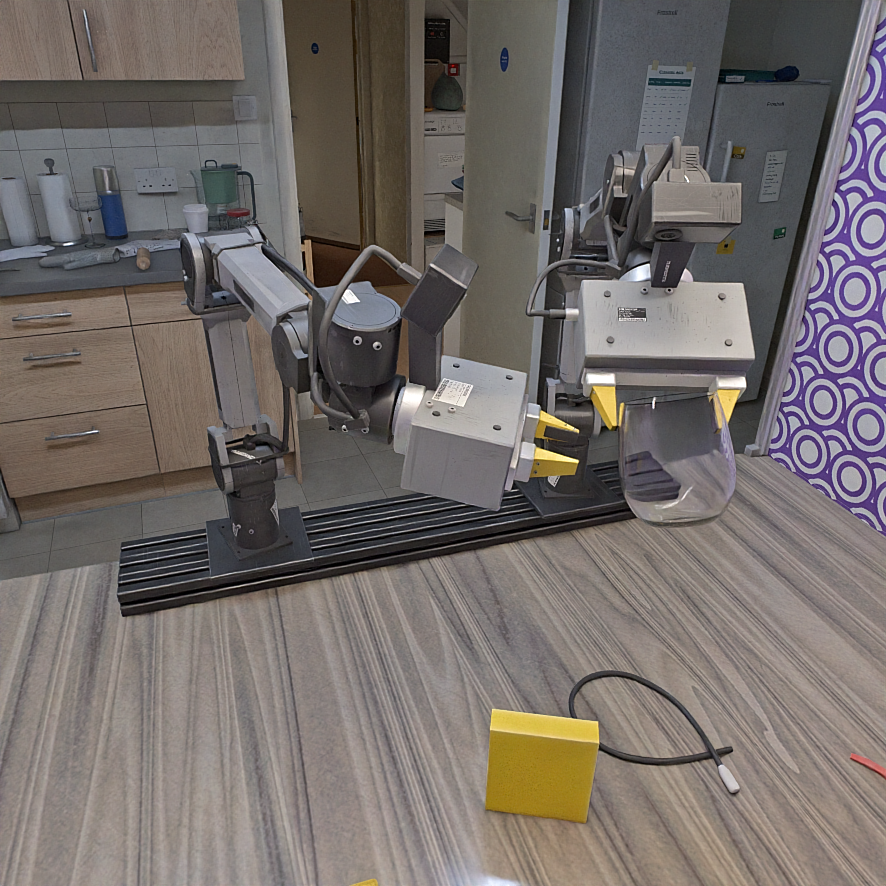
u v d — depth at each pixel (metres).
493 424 0.553
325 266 5.843
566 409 1.110
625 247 0.642
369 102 5.658
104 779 0.763
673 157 0.566
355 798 0.748
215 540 1.052
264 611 0.991
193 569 1.005
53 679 0.881
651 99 2.723
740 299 0.628
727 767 0.786
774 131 2.978
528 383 2.896
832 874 0.686
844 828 0.726
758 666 0.915
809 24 3.276
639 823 0.728
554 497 1.158
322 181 6.218
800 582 1.060
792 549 1.130
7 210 2.572
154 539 1.062
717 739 0.818
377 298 0.572
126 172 2.757
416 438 0.539
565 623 0.978
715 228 0.551
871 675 0.905
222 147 2.835
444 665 0.909
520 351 2.923
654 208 0.545
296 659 0.915
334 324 0.541
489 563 1.089
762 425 1.368
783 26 3.406
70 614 0.980
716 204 0.543
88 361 2.460
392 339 0.554
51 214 2.604
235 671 0.896
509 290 2.940
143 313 2.454
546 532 1.148
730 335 0.613
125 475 2.686
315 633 0.955
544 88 2.434
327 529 1.092
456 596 1.023
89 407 2.529
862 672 0.909
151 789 0.753
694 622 0.983
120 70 2.345
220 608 0.995
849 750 0.807
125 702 0.852
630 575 1.069
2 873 0.676
